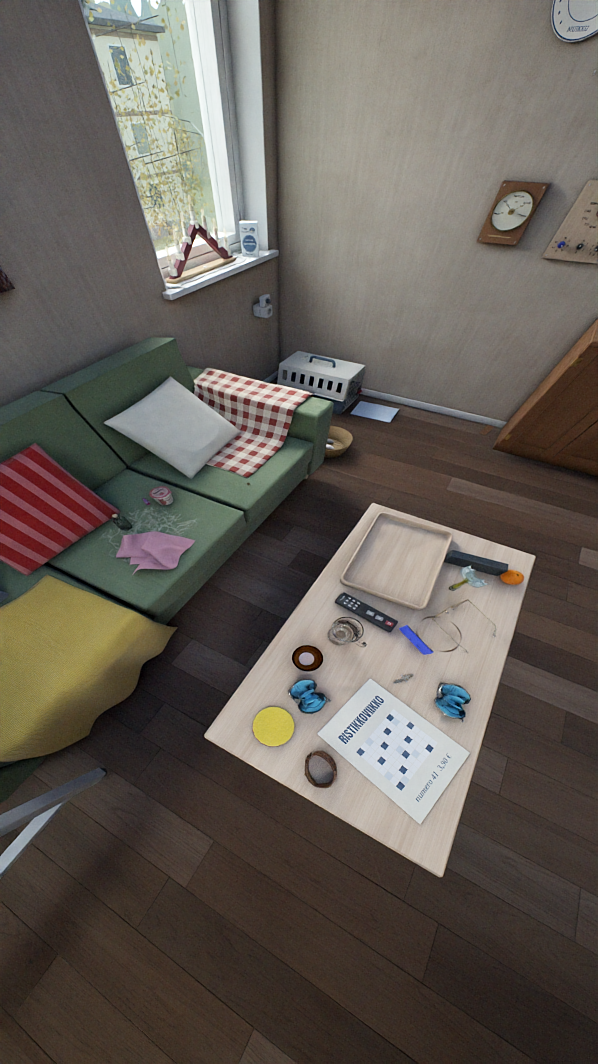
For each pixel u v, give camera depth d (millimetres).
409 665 891
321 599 1008
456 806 715
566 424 1684
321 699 831
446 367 2009
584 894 915
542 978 829
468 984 824
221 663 1290
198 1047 771
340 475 1920
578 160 1184
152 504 1256
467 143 1258
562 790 1052
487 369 1918
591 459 1785
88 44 871
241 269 1654
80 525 1107
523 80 1098
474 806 1029
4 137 840
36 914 897
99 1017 796
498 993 815
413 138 1304
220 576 1522
